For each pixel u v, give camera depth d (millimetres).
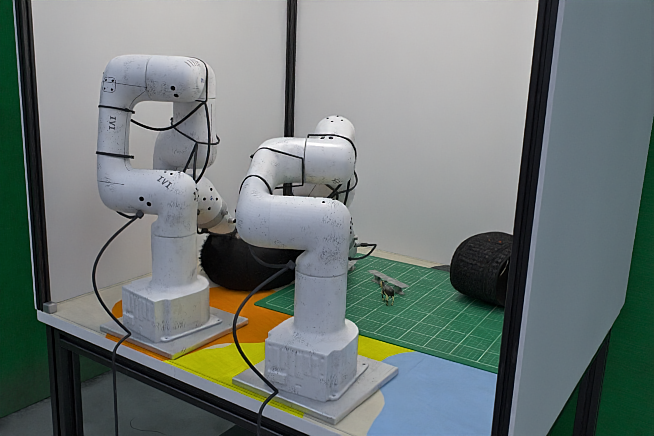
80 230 1297
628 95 1010
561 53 638
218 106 1573
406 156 1633
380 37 1615
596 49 766
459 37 1502
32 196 1188
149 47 1368
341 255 938
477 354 1121
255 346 1122
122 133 1118
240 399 967
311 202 934
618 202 1100
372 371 1024
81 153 1270
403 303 1345
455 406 952
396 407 943
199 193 1213
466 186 1557
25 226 2171
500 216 1522
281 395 940
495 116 1487
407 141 1624
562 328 867
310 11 1717
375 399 963
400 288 1398
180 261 1120
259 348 1115
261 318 1243
